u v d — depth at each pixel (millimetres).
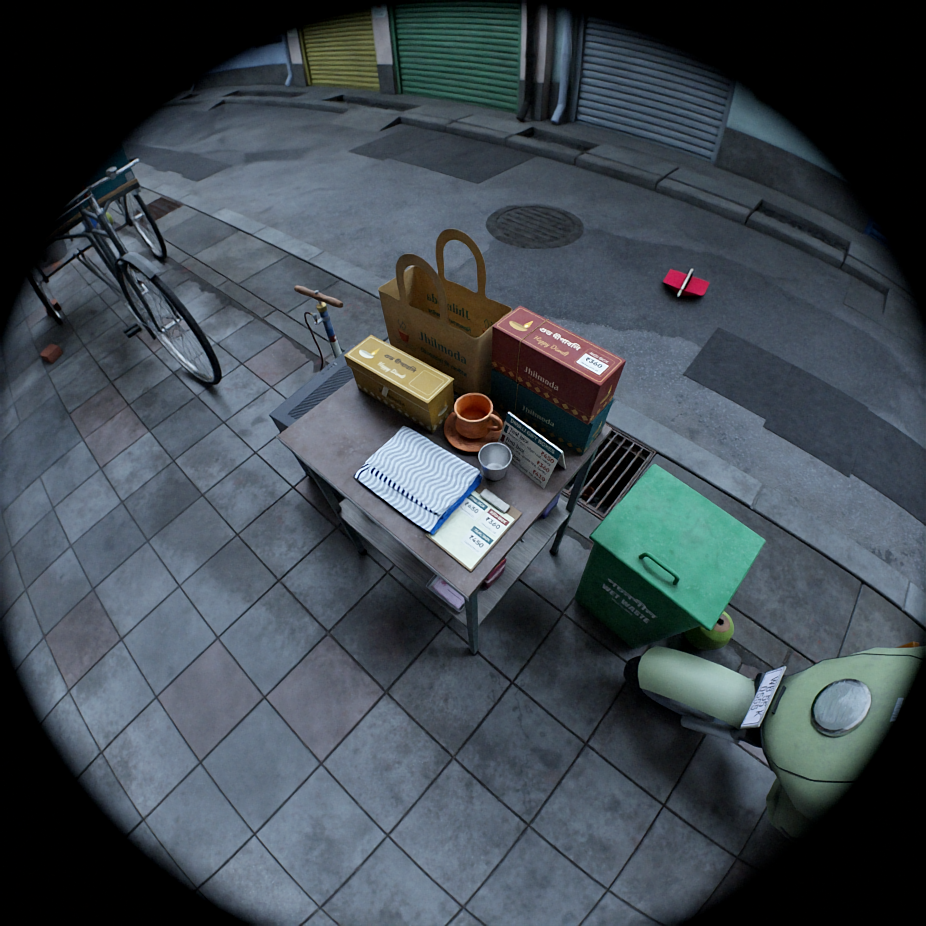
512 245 2817
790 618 1454
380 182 3481
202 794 1210
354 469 963
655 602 1077
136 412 2112
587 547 1637
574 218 3007
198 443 1977
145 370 2289
